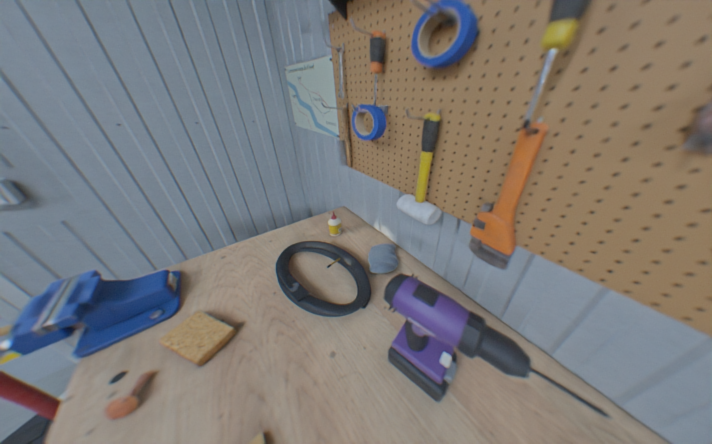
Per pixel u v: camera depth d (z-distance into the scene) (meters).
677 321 0.261
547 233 0.320
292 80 0.931
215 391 0.331
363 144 0.626
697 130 0.182
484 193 0.378
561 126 0.268
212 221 1.002
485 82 0.320
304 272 0.565
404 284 0.314
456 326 0.262
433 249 0.570
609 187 0.252
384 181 0.604
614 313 0.302
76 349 0.367
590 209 0.272
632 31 0.205
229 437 0.288
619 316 0.299
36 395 0.657
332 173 0.926
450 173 0.421
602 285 0.288
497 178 0.352
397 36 0.414
